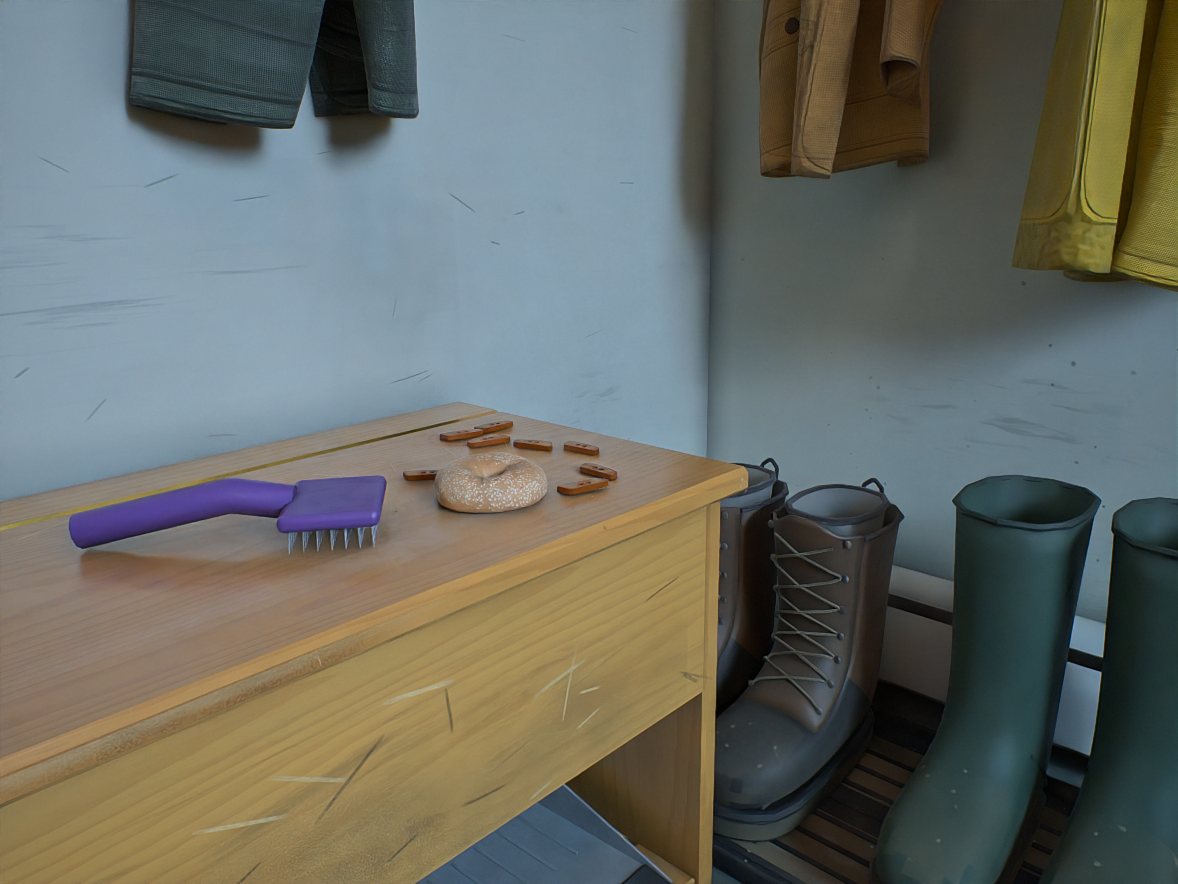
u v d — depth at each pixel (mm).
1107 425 1005
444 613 523
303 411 885
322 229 866
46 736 381
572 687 656
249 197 809
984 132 1031
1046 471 1061
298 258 854
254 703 467
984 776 858
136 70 695
